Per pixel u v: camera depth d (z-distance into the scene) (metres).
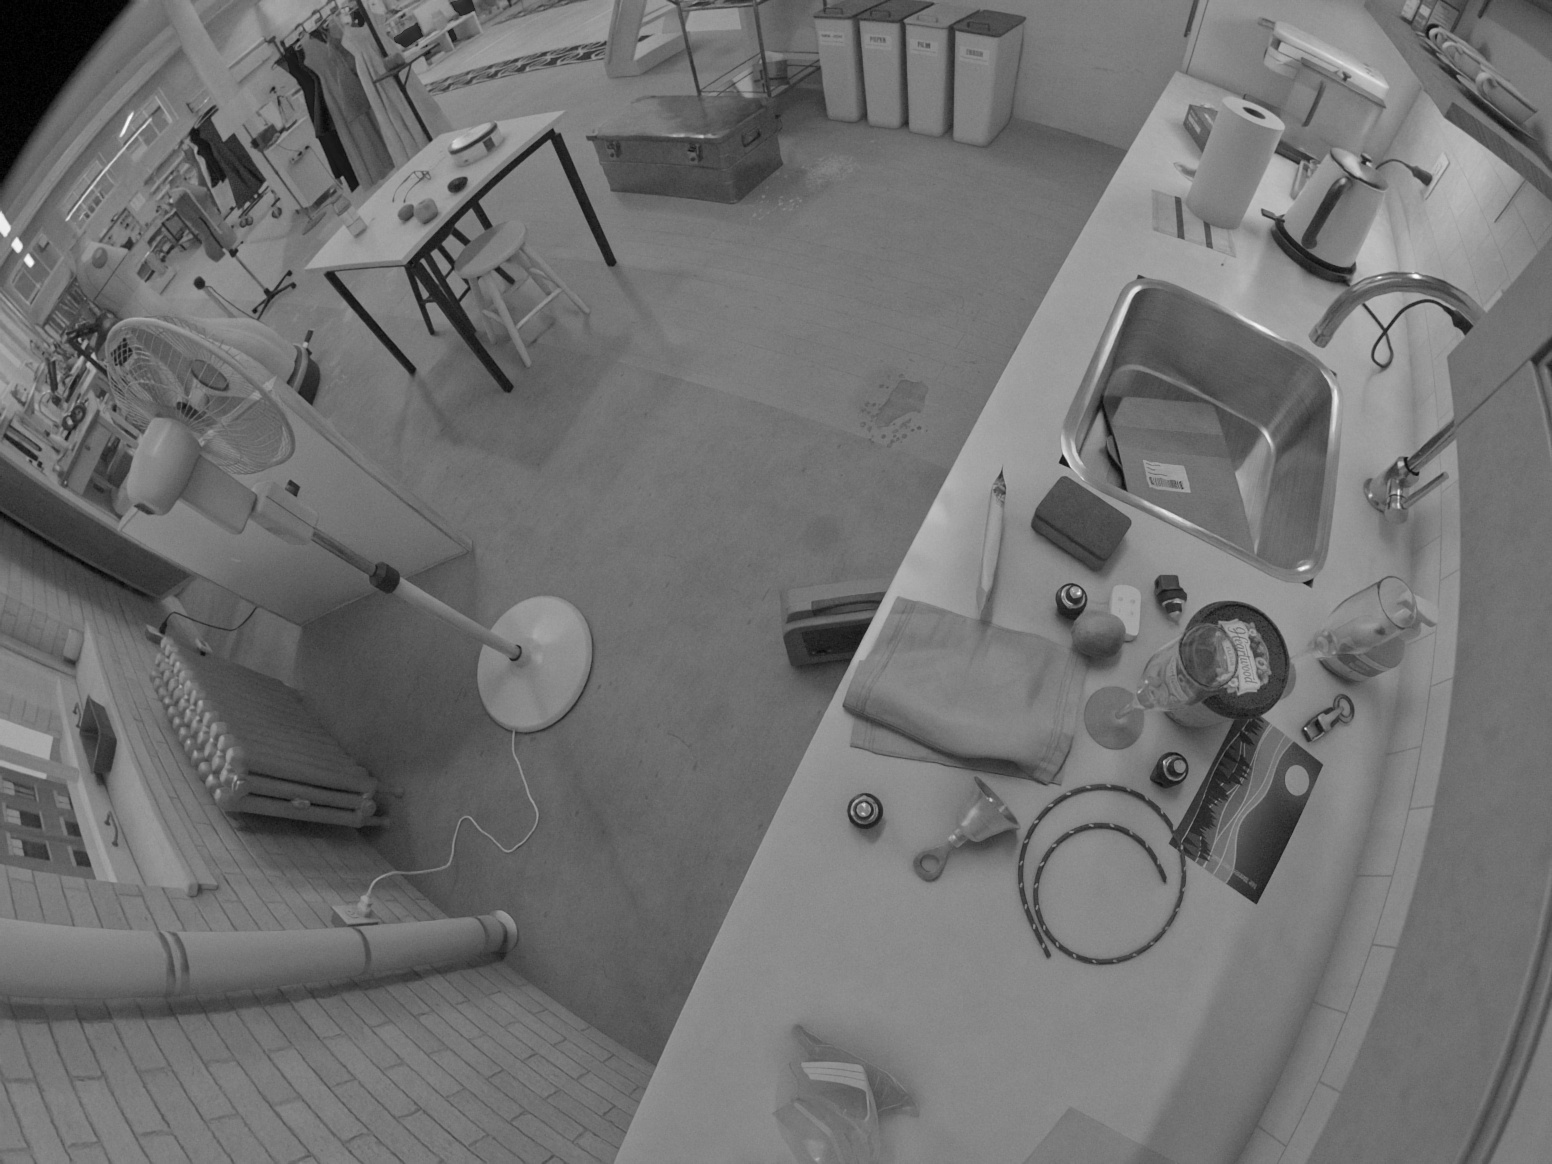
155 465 0.383
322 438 1.010
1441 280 0.384
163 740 0.894
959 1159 0.508
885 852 0.587
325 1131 0.483
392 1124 0.604
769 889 0.578
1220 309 0.772
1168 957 0.557
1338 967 0.526
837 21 1.708
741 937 0.566
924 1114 0.521
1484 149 0.483
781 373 1.824
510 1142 0.758
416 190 1.242
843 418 1.773
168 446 0.396
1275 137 0.628
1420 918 0.137
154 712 0.935
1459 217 0.599
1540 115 0.308
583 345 1.891
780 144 2.228
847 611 1.369
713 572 1.649
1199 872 0.578
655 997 1.370
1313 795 0.595
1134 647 0.637
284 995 0.659
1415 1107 0.101
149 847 0.628
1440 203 0.665
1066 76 1.970
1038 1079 0.529
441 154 1.309
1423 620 0.478
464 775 1.507
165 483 0.408
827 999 0.551
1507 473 0.150
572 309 1.949
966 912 0.572
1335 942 0.552
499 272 1.931
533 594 1.641
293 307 2.205
